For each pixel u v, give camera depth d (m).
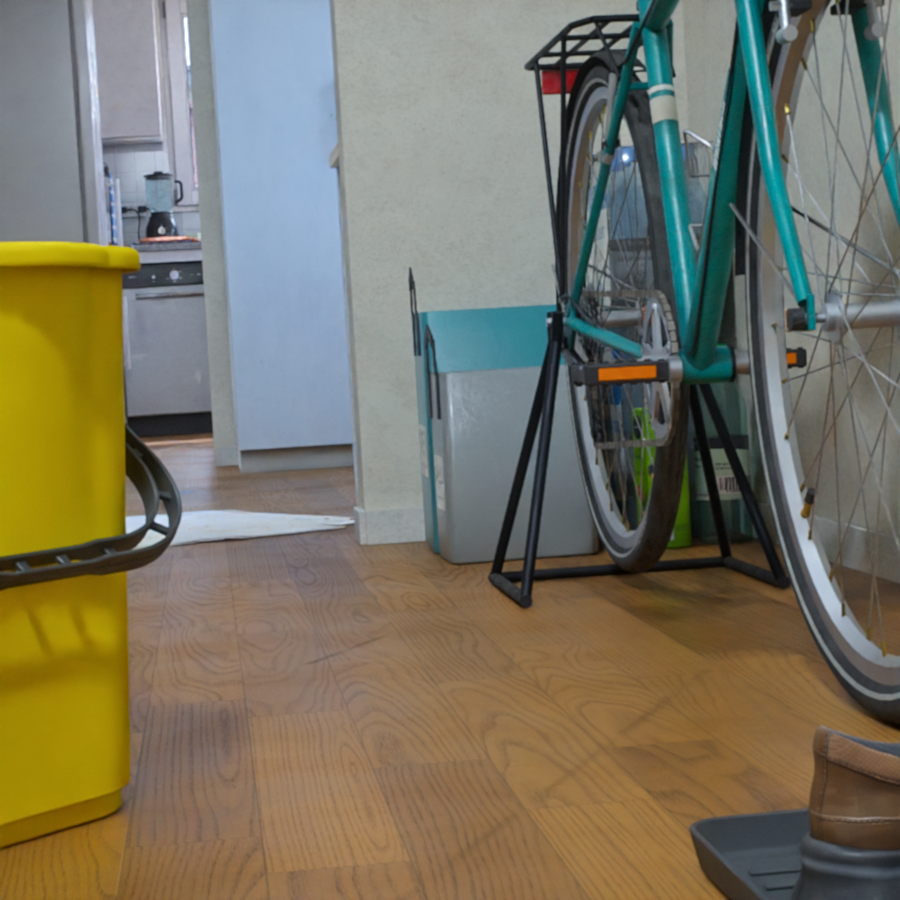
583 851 1.362
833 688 1.920
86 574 1.482
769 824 1.310
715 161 2.141
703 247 2.221
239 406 6.111
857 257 2.780
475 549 3.210
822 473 3.003
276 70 6.082
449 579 3.013
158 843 1.456
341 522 4.095
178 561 3.532
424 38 3.609
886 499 2.725
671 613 2.504
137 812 1.561
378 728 1.852
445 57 3.615
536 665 2.161
